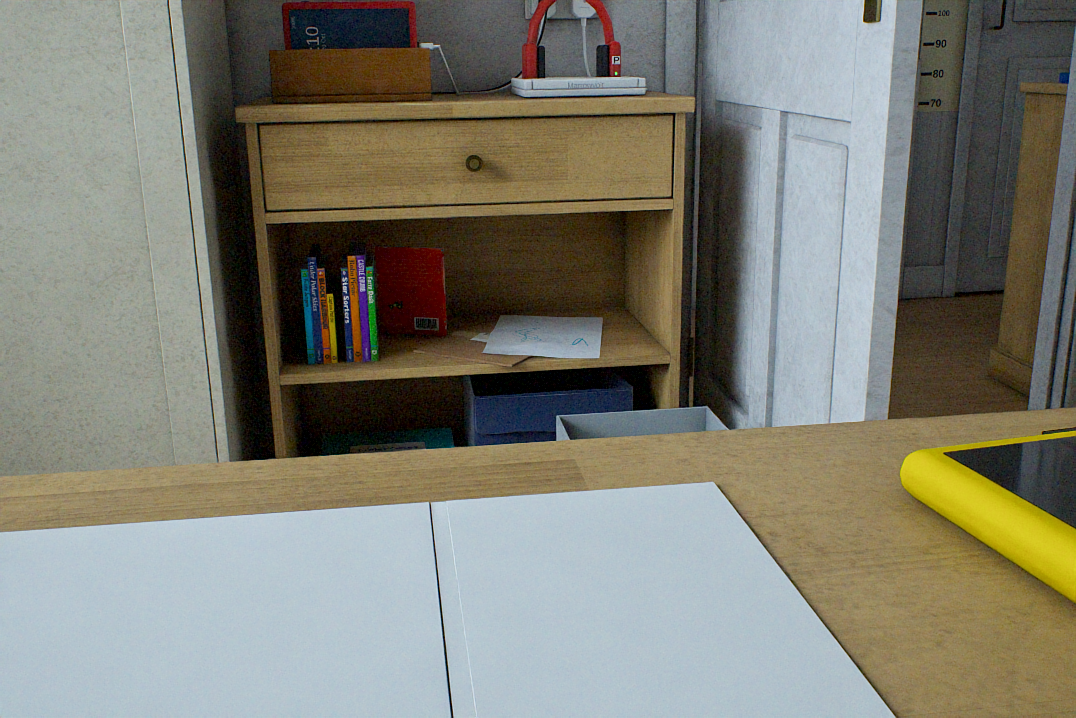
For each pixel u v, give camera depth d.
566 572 0.326
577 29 2.082
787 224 1.681
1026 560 0.317
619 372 2.273
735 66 1.903
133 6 1.533
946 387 2.871
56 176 1.590
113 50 1.552
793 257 1.660
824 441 0.434
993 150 3.780
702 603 0.307
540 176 1.759
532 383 2.205
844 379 1.460
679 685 0.267
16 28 1.526
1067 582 0.300
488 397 1.910
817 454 0.421
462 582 0.321
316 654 0.284
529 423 1.921
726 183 2.014
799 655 0.280
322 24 1.783
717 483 0.394
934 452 0.372
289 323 2.011
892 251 1.341
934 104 3.700
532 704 0.261
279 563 0.335
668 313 1.877
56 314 1.647
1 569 0.334
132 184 1.608
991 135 3.763
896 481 0.393
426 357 1.882
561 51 2.090
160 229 1.626
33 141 1.572
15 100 1.552
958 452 0.371
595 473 0.405
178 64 1.562
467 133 1.723
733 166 1.963
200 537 0.354
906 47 1.270
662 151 1.776
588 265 2.196
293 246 2.101
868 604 0.307
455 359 1.867
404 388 2.215
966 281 3.909
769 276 1.765
